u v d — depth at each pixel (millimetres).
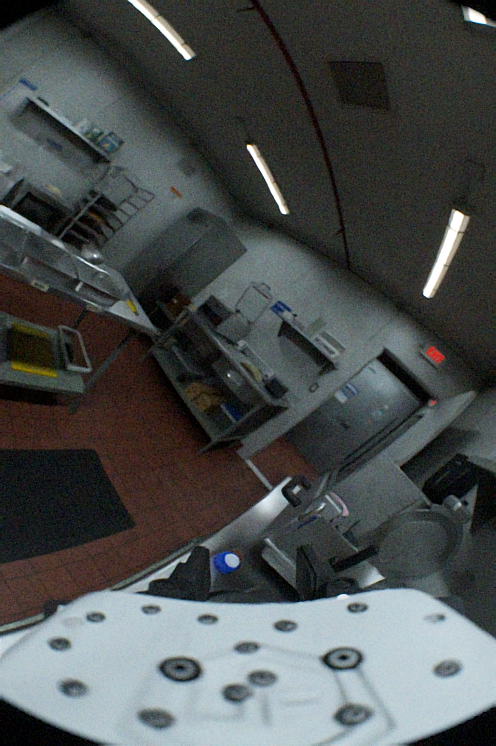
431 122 528
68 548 686
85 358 1421
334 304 2786
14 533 534
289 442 4655
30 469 857
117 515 1066
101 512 1004
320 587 68
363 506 620
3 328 996
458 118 399
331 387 2597
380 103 598
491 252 965
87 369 1358
